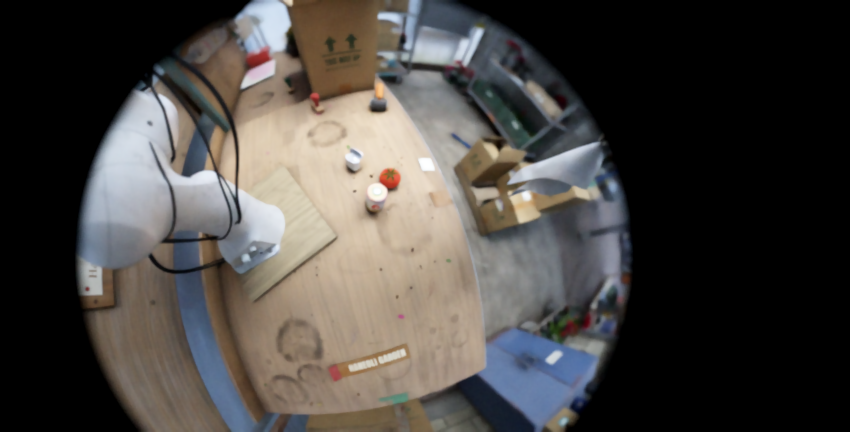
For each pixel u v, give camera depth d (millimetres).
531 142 882
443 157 1350
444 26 666
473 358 345
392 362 357
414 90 1480
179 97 58
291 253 383
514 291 1183
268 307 387
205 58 170
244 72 516
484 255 1239
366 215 398
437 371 348
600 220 1117
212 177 168
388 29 698
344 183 409
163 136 77
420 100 1452
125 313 120
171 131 86
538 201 740
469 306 362
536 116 859
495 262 1226
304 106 454
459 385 1064
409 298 374
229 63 357
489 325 1170
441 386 342
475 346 349
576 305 1063
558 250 1175
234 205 221
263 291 377
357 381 357
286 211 394
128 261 63
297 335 376
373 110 431
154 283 208
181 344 233
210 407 218
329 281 386
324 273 389
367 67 344
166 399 128
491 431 513
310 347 372
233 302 392
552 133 779
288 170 423
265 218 318
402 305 373
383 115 431
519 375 574
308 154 425
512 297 1179
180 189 110
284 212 394
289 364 369
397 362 358
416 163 407
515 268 1205
